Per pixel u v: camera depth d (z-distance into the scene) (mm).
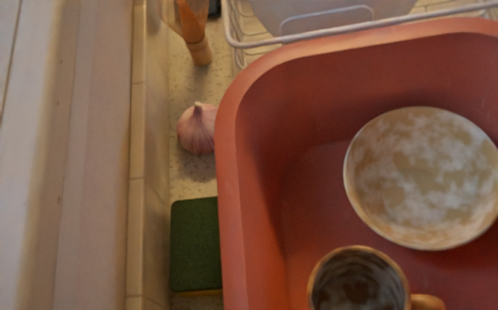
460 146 509
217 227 519
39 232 260
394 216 519
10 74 305
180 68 662
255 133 491
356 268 472
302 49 471
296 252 525
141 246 459
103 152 442
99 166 429
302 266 517
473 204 494
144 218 476
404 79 500
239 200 413
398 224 510
